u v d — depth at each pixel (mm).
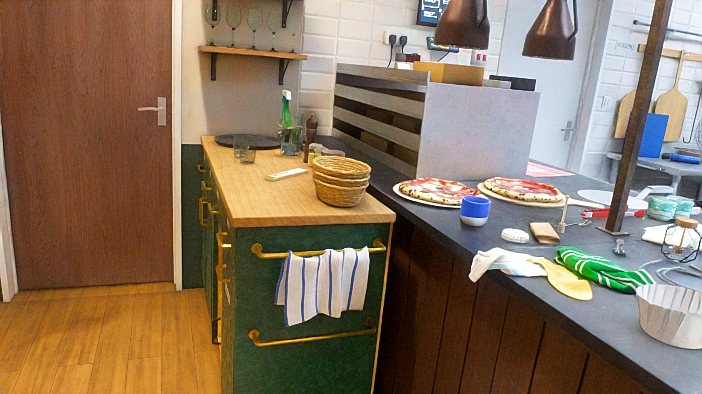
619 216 1427
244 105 2628
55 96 2395
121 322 2397
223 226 1674
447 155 1902
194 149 2601
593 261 1079
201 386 1995
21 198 2467
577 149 3597
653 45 1301
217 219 2029
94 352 2140
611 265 1119
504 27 3034
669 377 727
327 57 2712
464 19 1467
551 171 2346
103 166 2565
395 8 2768
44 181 2483
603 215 1584
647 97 1335
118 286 2752
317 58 2694
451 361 1373
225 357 1689
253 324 1467
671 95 3672
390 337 1751
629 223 1565
